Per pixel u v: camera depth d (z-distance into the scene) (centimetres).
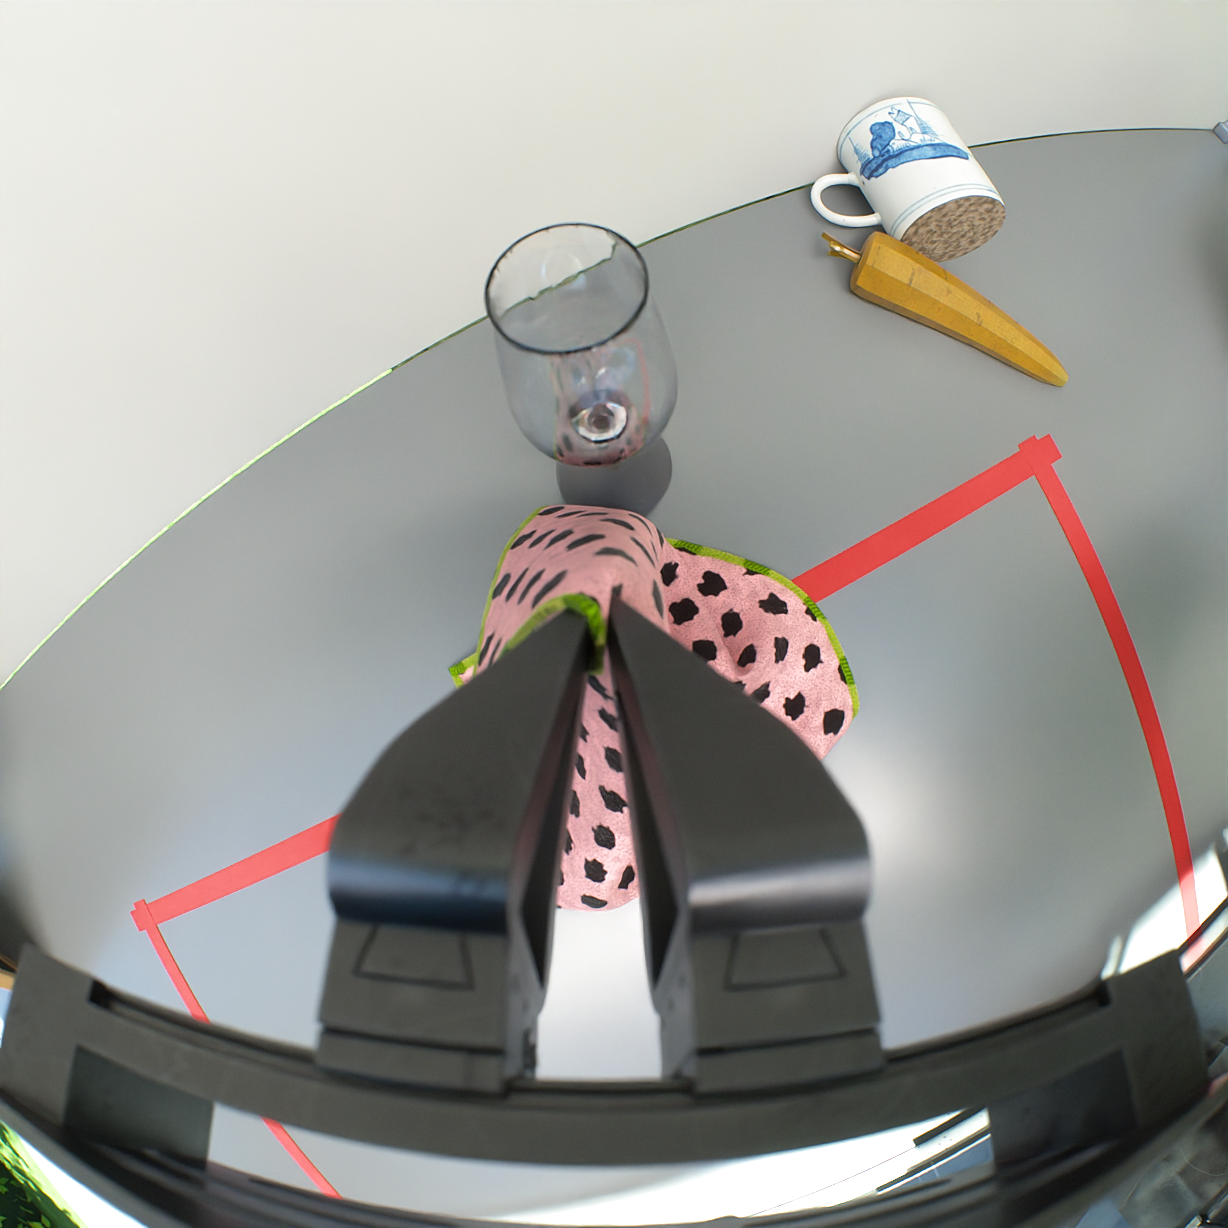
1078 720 23.2
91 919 26.7
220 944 25.8
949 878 23.3
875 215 23.6
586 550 14.4
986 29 15.6
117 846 26.8
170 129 10.0
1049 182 25.1
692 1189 22.8
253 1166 24.6
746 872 5.6
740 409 25.6
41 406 15.3
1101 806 22.7
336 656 26.3
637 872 9.9
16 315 11.4
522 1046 6.2
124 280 13.7
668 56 15.6
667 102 17.9
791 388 25.5
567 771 10.3
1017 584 24.0
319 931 25.4
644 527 19.7
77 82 6.6
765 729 7.7
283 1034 25.2
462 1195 23.7
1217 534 22.9
